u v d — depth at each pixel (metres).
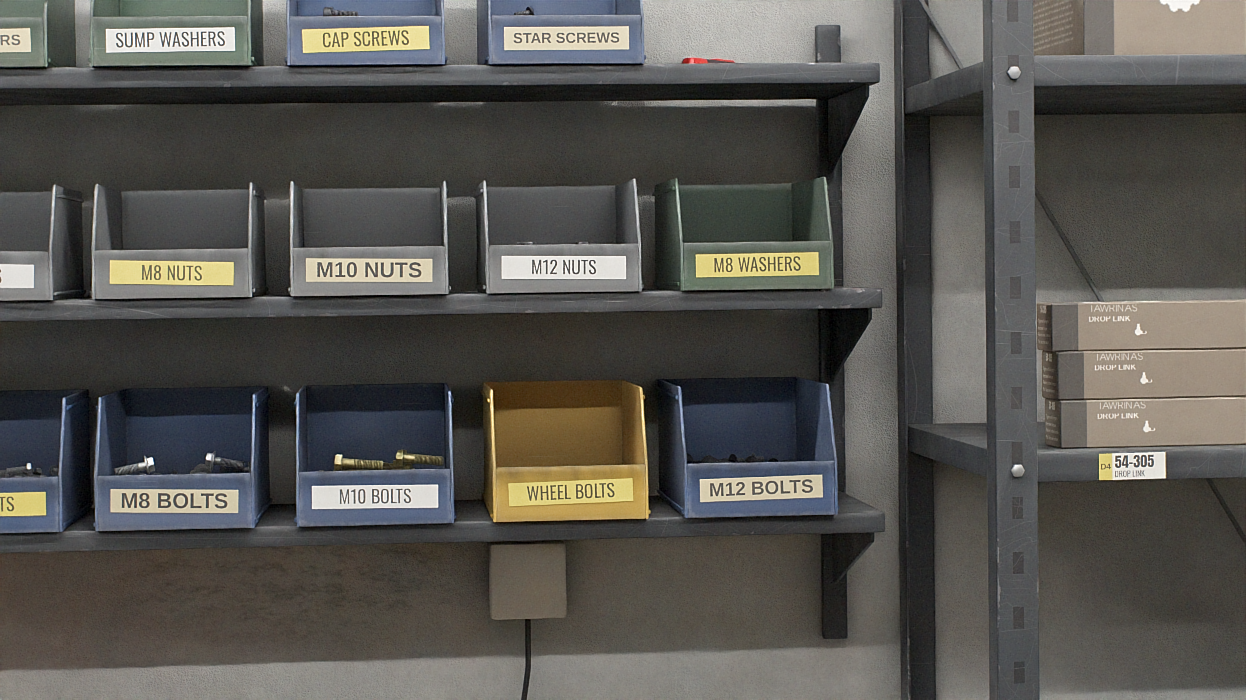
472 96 2.605
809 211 2.601
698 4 2.739
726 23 2.742
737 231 2.705
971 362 2.778
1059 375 2.354
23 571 2.686
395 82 2.444
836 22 2.754
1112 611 2.801
